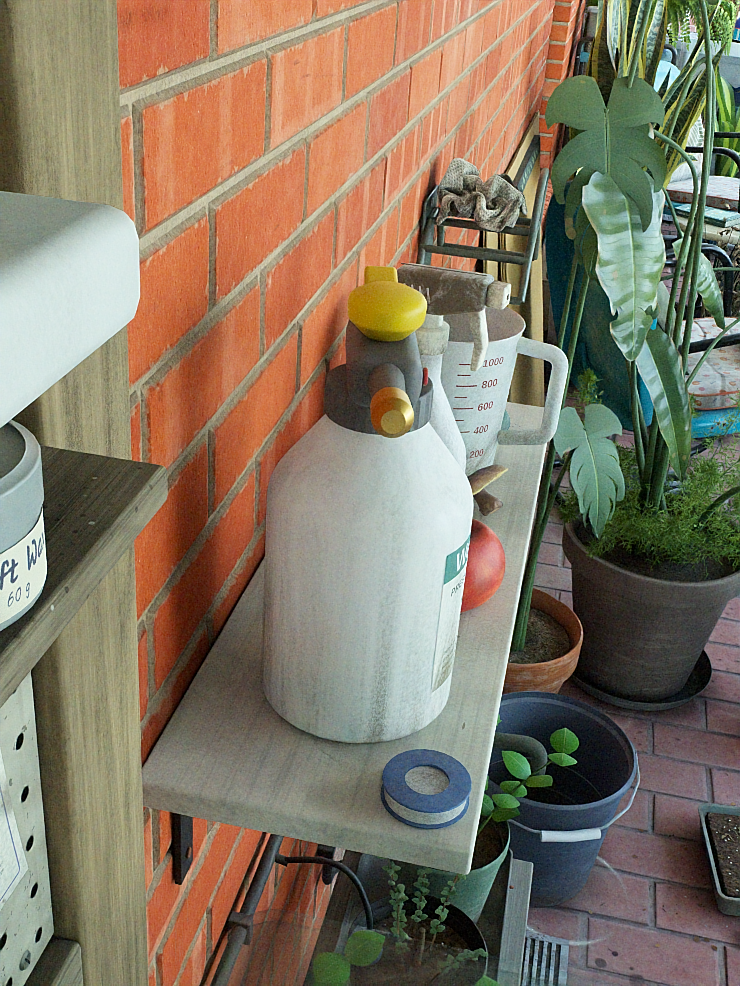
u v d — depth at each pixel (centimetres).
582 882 185.3
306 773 67.5
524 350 97.3
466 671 77.4
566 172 160.8
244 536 82.6
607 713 229.4
